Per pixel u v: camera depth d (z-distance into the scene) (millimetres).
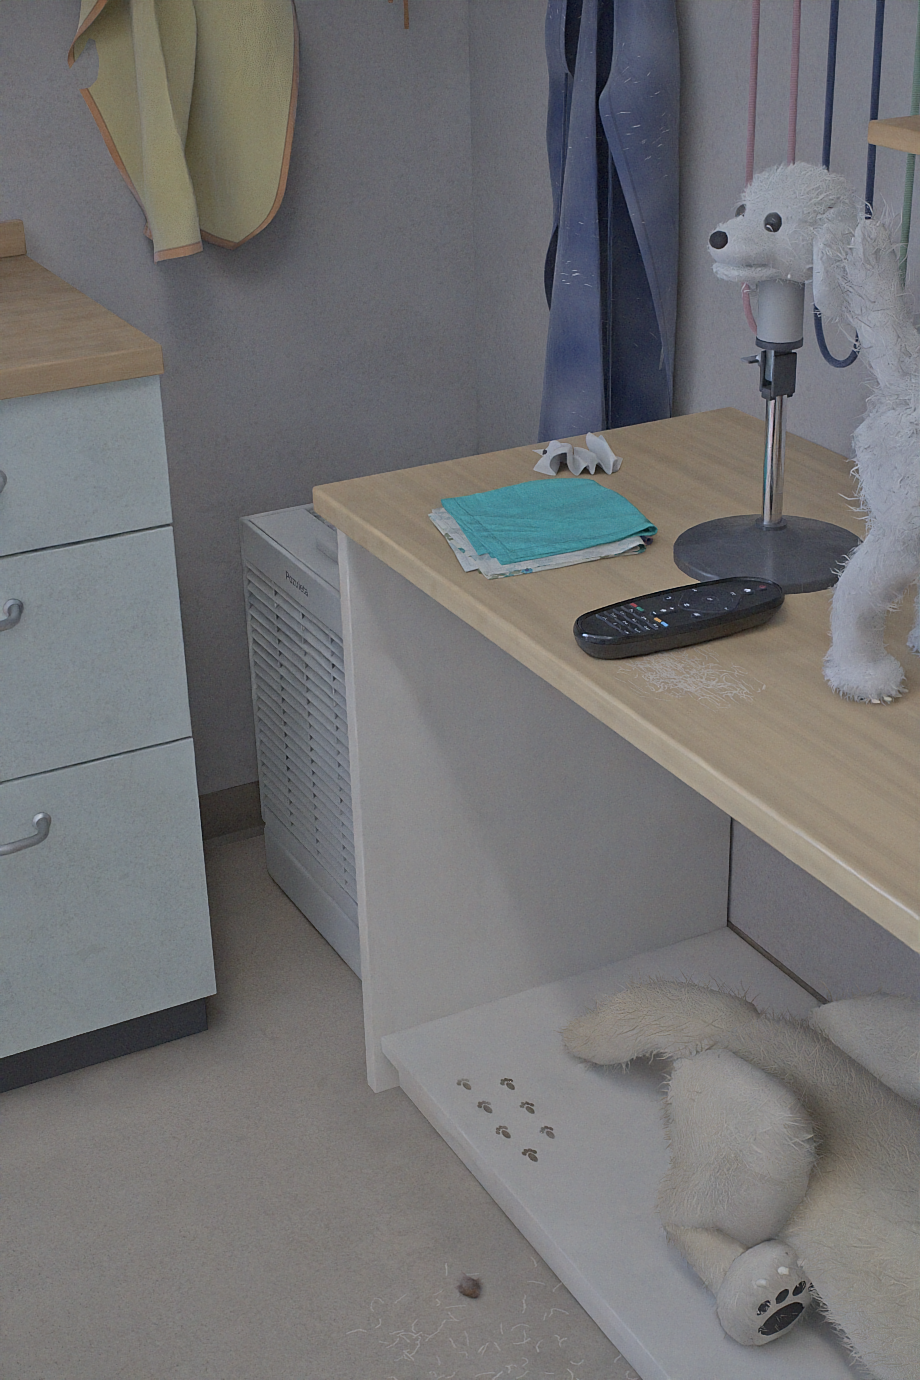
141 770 2129
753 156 1936
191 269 2440
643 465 1978
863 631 1466
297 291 2517
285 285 2506
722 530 1761
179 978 2253
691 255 2160
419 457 2691
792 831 1311
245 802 2766
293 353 2547
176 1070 2290
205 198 2382
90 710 2074
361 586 1981
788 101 1949
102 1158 2149
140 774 2130
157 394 1977
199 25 2271
